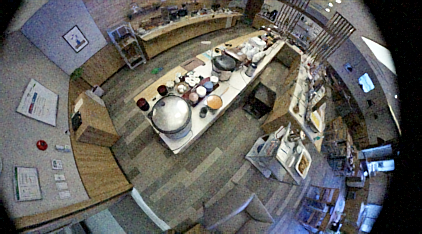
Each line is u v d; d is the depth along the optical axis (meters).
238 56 1.093
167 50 2.734
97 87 1.944
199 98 1.056
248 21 3.756
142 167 1.591
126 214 1.226
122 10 1.242
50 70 0.695
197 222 1.237
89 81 1.896
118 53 2.073
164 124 0.695
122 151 1.682
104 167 1.164
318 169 1.351
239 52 1.117
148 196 1.404
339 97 1.994
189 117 0.735
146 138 1.781
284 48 2.242
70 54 1.045
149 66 2.473
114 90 2.222
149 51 2.282
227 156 1.659
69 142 0.769
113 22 1.338
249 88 2.174
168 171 1.579
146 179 1.516
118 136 1.710
